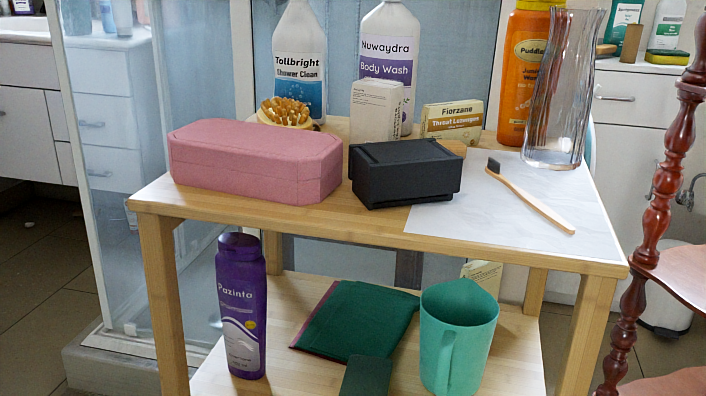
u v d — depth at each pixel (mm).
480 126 824
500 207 636
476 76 1877
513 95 802
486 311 816
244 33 1025
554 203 651
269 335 920
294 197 617
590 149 948
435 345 768
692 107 971
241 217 600
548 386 1519
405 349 899
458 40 1844
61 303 1792
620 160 1612
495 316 786
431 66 1897
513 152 812
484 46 1833
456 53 1862
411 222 593
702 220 1902
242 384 816
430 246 562
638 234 1686
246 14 1010
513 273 1035
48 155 1818
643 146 1583
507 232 579
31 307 1768
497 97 965
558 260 537
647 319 1759
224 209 608
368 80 760
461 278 844
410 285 1323
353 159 643
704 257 1128
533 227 592
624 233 1695
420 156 617
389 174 593
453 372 775
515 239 566
